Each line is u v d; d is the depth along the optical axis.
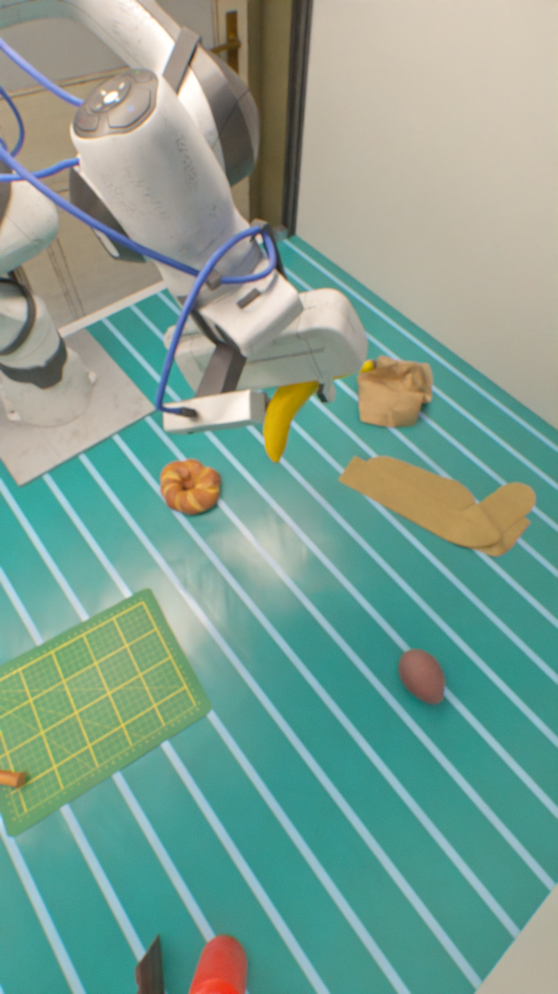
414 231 1.003
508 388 1.028
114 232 0.363
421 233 0.993
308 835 0.650
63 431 0.954
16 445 0.936
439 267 1.003
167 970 0.582
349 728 0.714
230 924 0.603
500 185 0.825
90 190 0.400
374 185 1.020
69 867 0.628
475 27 0.733
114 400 0.994
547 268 0.837
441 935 0.602
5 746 0.692
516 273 0.884
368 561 0.844
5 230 0.682
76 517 0.874
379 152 0.970
